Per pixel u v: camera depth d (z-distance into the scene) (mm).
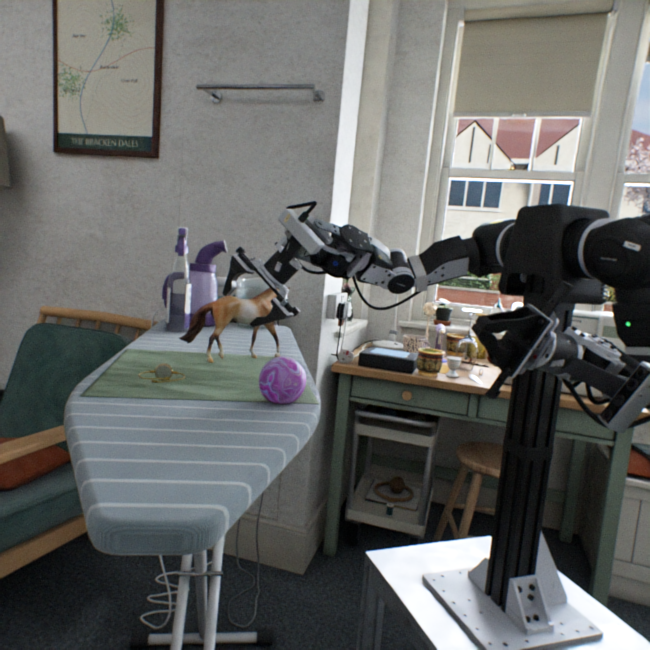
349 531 2155
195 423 652
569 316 937
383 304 2482
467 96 2358
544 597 983
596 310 2330
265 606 1663
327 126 1670
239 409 723
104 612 1582
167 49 1804
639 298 785
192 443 586
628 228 754
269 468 551
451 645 912
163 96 1827
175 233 1869
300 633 1562
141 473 501
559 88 2251
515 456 978
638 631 1735
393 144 2394
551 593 1028
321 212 1704
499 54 2307
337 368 1849
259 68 1716
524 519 979
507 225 1023
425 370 1781
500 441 2391
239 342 1233
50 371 1814
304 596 1727
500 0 2301
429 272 1066
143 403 713
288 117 1704
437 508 2430
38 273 2063
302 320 1762
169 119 1830
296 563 1843
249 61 1723
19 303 2106
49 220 2022
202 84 1669
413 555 1173
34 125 1996
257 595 1703
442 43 2350
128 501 446
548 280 878
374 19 2210
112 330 1990
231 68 1744
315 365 1765
